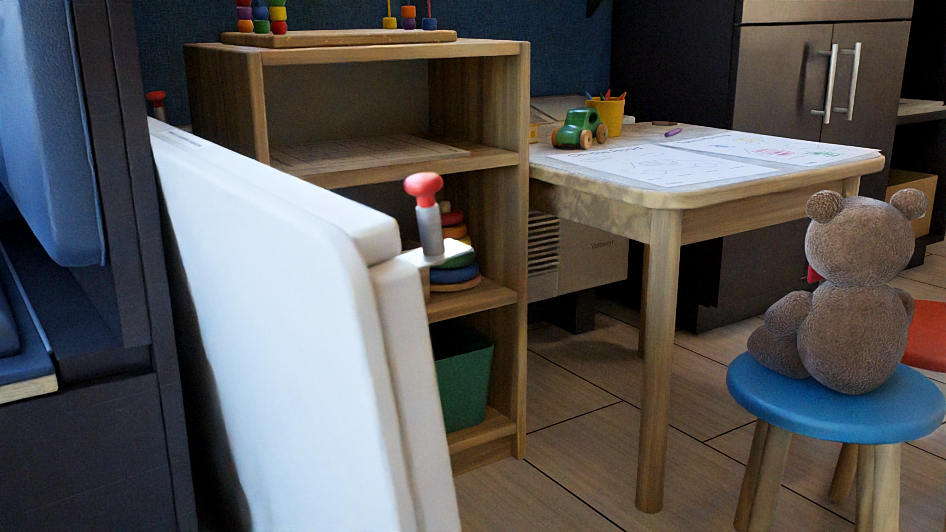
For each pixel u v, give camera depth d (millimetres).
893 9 1942
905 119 2138
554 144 1403
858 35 1893
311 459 661
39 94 741
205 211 699
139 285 825
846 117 1884
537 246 1767
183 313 934
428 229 571
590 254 1853
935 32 2286
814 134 1894
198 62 1151
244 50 1007
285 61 1016
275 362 661
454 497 563
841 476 1263
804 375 1014
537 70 1888
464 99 1345
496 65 1256
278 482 792
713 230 1187
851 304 938
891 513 983
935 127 2329
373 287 489
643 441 1228
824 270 951
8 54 741
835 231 930
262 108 1010
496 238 1338
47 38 731
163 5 1421
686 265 1905
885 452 971
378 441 515
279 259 566
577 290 1859
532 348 1862
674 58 1828
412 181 557
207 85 1135
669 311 1160
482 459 1382
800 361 1005
